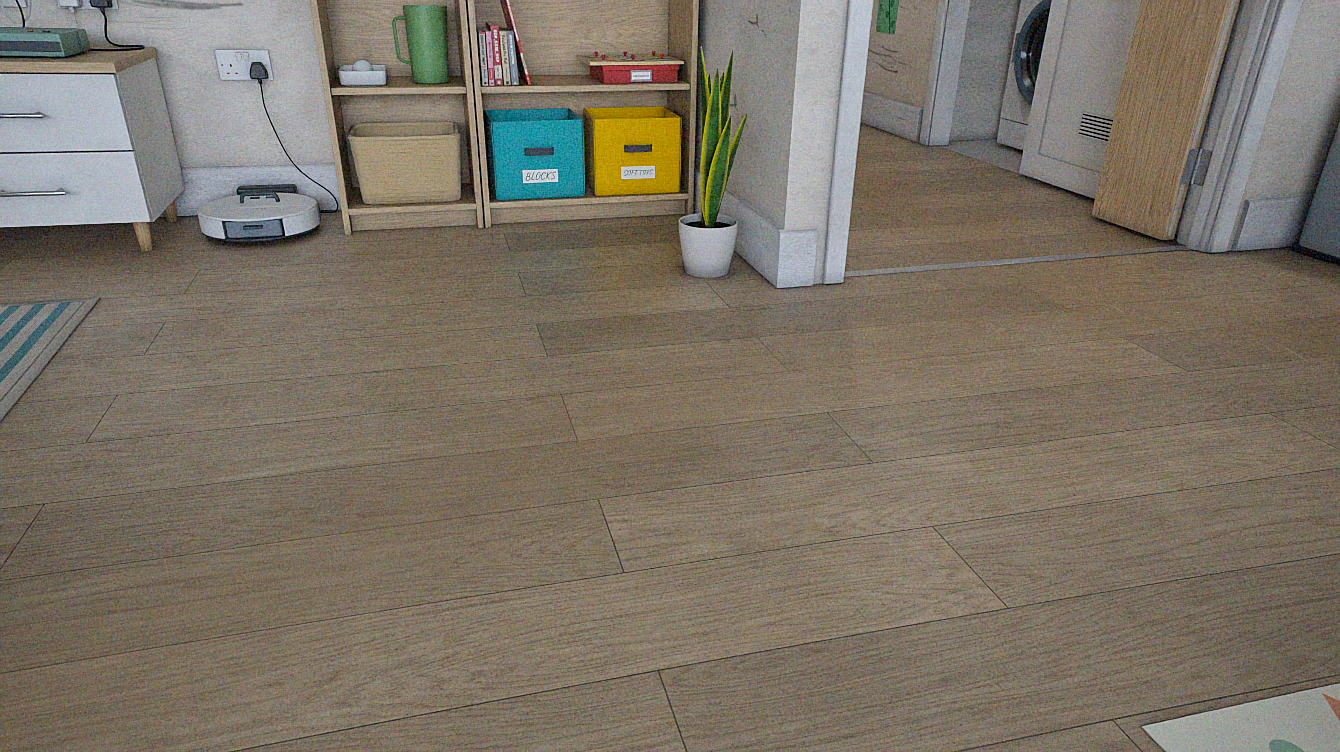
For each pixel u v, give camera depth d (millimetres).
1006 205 3156
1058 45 3307
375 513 1361
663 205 2972
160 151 2603
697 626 1140
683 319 2116
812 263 2320
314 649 1095
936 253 2626
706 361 1895
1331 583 1248
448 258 2516
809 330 2063
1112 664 1094
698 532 1326
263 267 2415
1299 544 1329
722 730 988
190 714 1003
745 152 2500
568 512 1369
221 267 2408
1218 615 1181
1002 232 2839
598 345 1965
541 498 1404
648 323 2089
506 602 1177
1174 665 1095
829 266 2335
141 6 2620
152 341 1947
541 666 1072
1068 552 1298
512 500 1398
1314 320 2161
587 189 2964
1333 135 2603
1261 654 1117
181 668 1066
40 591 1192
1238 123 2512
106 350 1900
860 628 1142
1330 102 2553
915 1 4168
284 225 2597
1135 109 2782
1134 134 2795
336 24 2729
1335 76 2521
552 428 1614
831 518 1365
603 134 2806
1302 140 2582
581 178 2848
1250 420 1685
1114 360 1930
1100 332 2076
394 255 2533
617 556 1270
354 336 1991
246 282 2303
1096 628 1152
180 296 2202
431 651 1093
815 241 2296
